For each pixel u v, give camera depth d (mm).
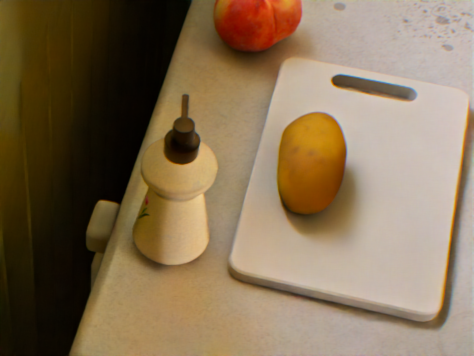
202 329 1035
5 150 1110
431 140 1135
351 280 1043
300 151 1065
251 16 1162
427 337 1027
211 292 1057
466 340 1025
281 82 1182
